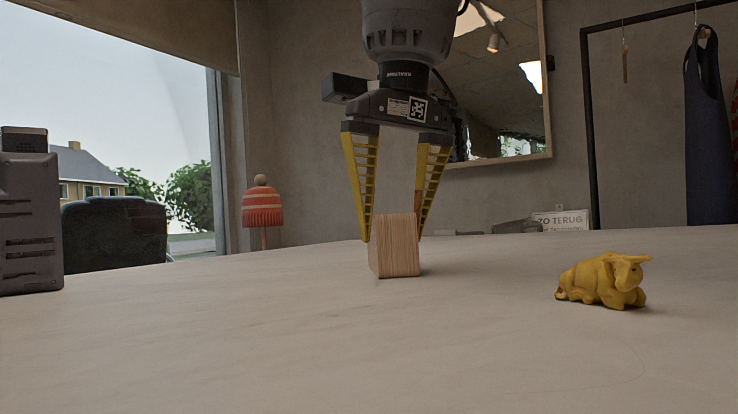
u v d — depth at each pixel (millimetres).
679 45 1759
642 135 1821
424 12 476
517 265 561
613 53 1863
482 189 2120
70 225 2111
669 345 211
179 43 2108
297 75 2596
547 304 319
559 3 1954
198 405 173
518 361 201
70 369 232
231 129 2500
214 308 387
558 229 1942
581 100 1921
